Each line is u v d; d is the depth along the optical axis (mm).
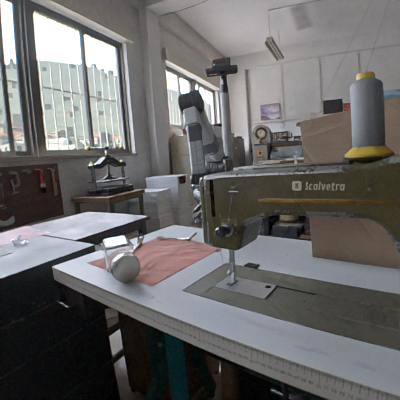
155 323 536
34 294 805
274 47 5282
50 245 1020
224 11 4926
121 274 650
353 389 321
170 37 4973
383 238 631
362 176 399
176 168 4796
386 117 628
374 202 393
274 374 387
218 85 6986
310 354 376
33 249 981
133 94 3995
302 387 363
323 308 488
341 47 6347
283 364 376
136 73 4057
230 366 1093
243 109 7524
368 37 6085
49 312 845
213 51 6626
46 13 2726
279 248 822
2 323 723
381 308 467
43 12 2693
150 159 4389
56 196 2781
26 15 2486
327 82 6729
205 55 6295
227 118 1595
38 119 2652
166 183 3739
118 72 3853
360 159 402
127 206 3864
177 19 4969
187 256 811
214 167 1431
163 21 4526
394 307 465
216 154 1373
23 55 2515
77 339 930
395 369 329
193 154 1173
